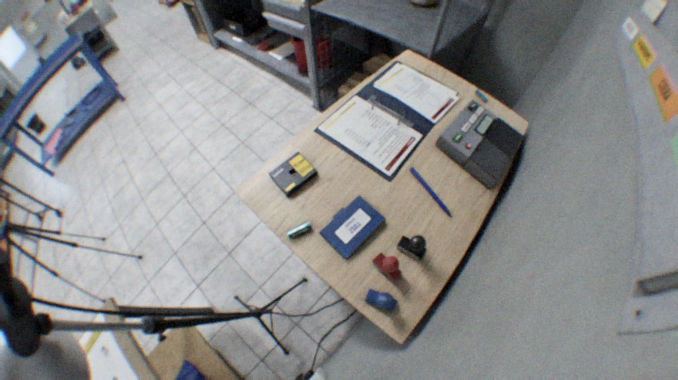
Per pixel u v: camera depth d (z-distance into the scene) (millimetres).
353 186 511
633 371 52
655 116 104
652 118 108
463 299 351
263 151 1685
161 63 2288
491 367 174
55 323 157
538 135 513
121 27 3128
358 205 478
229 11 2176
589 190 199
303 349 1155
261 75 2056
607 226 145
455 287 422
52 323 150
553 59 818
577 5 669
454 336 286
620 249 116
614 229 134
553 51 916
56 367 134
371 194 503
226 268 1335
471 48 1251
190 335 941
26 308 105
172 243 1389
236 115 1843
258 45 1969
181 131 1793
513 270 269
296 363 1120
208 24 2004
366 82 650
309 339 1179
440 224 475
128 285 1247
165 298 1234
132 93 2080
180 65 2226
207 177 1598
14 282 105
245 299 1263
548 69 827
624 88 189
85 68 2572
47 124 2040
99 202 1507
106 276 1257
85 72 2504
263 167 531
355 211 473
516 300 219
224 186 1567
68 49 1165
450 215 476
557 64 689
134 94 2068
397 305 410
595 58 328
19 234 565
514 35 1051
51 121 2056
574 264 164
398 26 890
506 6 957
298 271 1339
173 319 426
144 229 1423
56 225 1397
